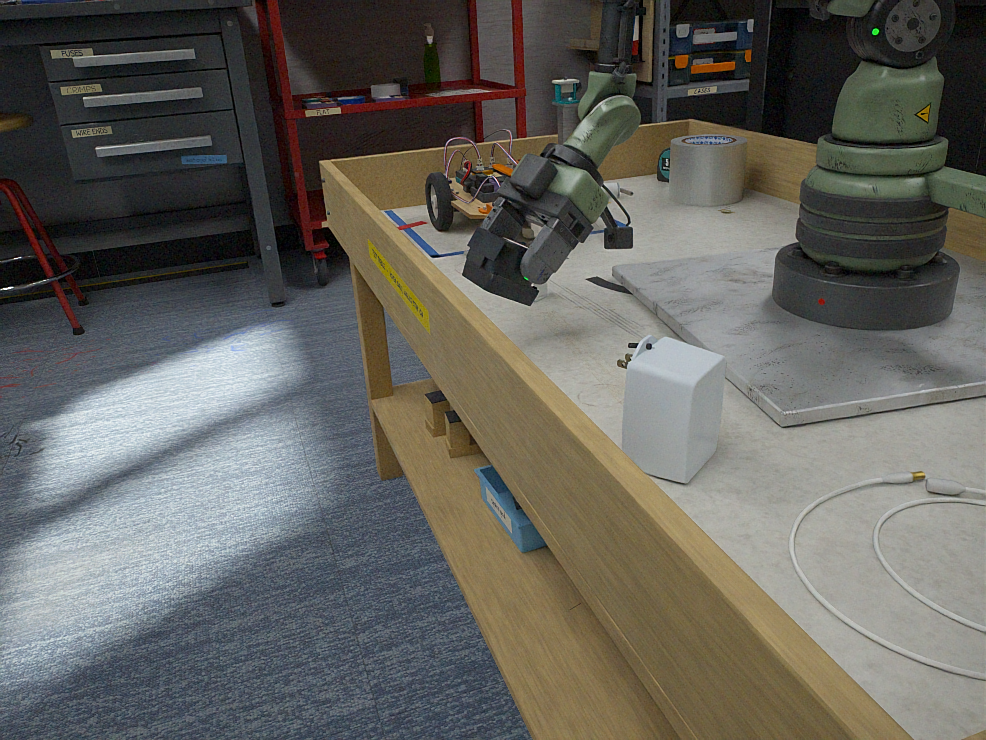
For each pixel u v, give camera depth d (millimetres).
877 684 417
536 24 3134
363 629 1211
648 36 2816
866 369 715
